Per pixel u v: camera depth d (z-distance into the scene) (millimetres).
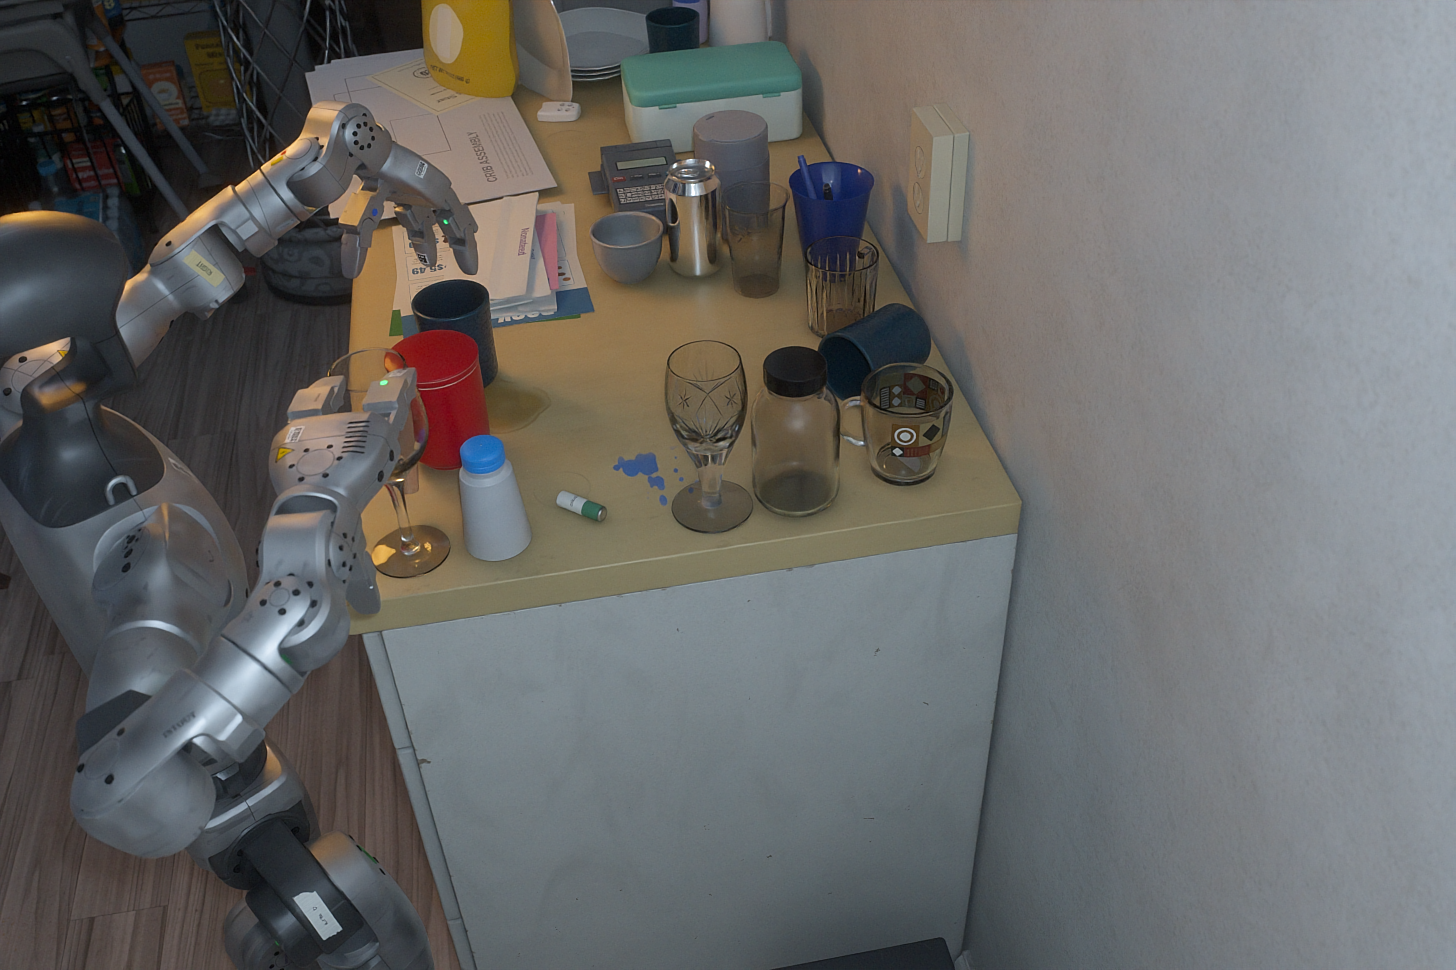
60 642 2484
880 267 1619
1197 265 890
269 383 3107
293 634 846
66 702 2368
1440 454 668
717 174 1565
